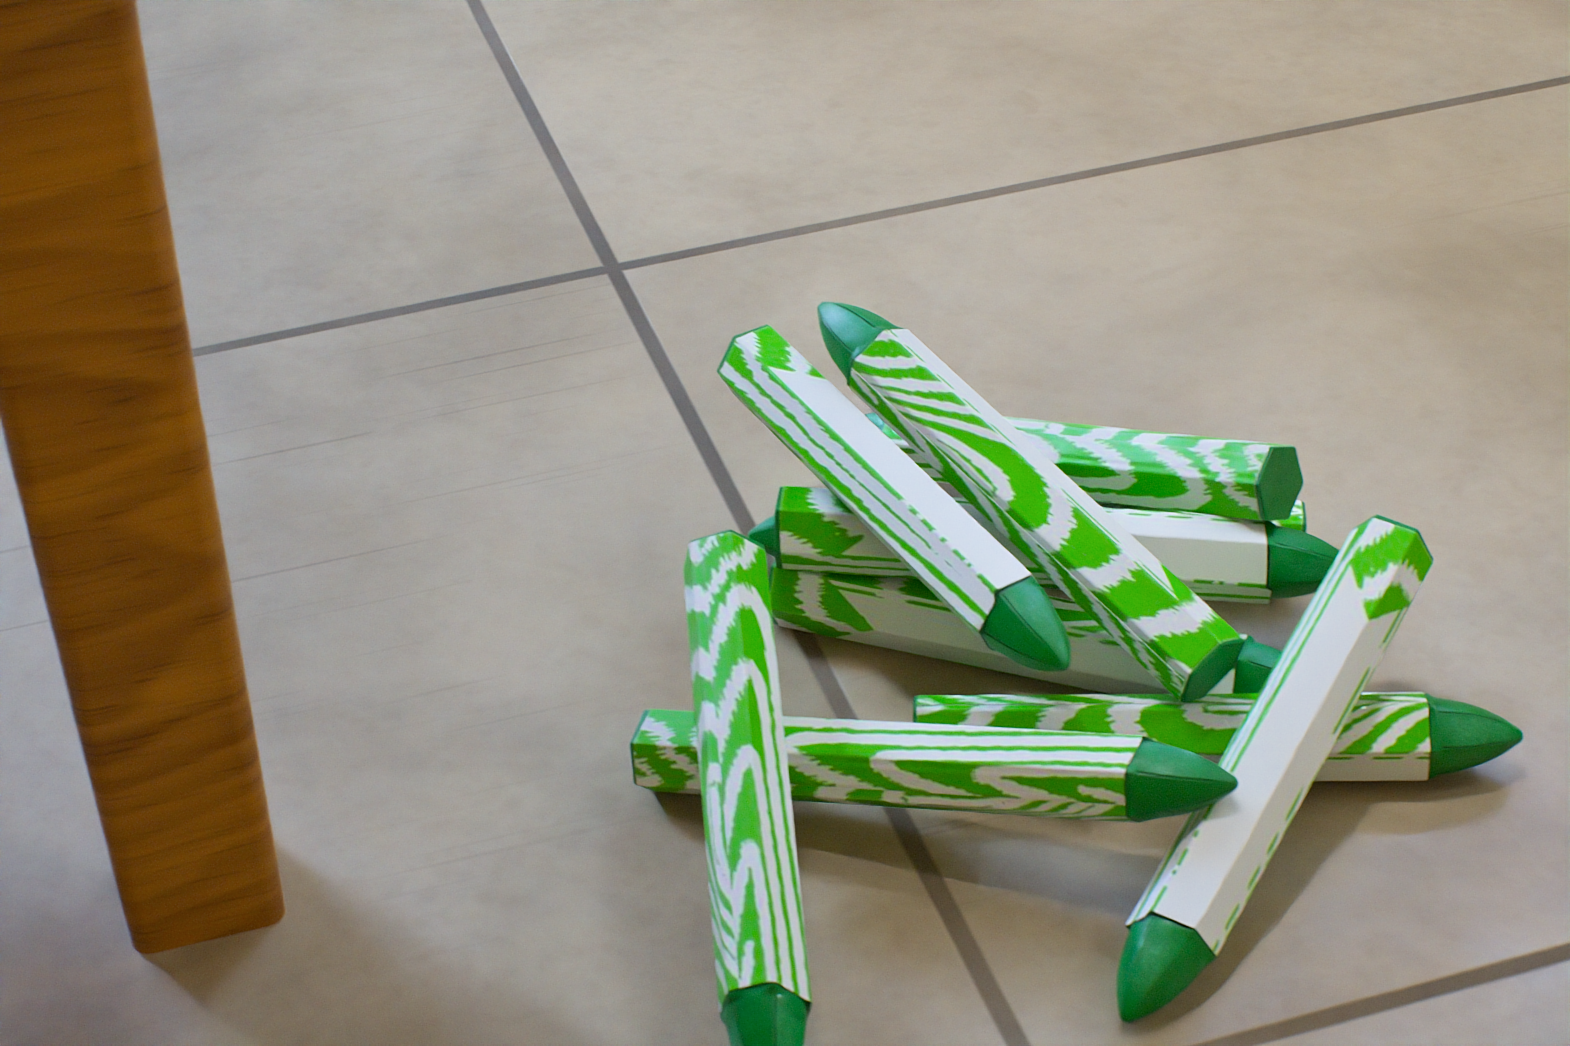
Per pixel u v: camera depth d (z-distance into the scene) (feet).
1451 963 1.831
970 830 1.950
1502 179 2.582
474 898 1.921
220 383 2.422
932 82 2.771
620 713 2.063
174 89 2.837
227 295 2.531
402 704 2.082
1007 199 2.594
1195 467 2.053
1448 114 2.678
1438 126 2.661
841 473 2.033
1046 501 1.992
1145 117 2.699
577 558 2.208
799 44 2.845
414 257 2.565
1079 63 2.787
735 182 2.640
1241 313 2.430
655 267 2.532
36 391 1.644
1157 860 1.919
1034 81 2.763
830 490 2.073
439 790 2.008
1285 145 2.647
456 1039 1.822
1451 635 2.086
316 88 2.823
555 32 2.890
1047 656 1.889
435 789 2.009
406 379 2.413
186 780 1.825
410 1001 1.850
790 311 2.466
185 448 1.693
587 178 2.659
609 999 1.843
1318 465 2.256
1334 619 1.922
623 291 2.504
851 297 2.479
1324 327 2.408
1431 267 2.473
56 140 1.565
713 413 2.352
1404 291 2.445
